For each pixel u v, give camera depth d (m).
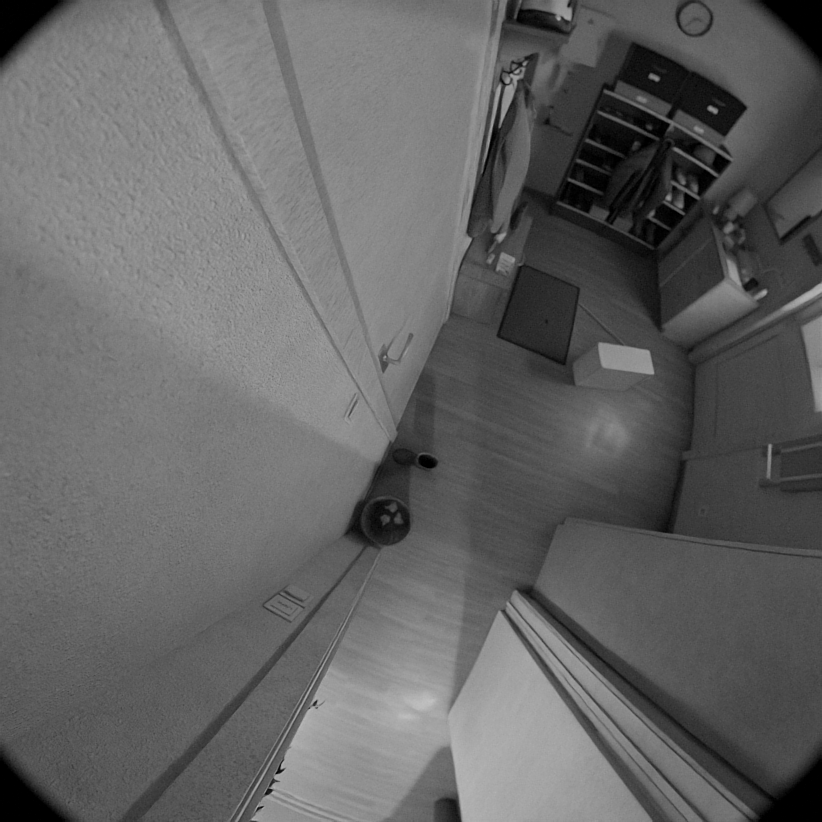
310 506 0.777
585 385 1.934
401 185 0.503
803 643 0.226
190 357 0.239
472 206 1.270
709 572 0.583
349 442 0.928
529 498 1.765
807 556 0.315
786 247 1.015
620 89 1.119
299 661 0.420
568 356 2.021
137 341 0.177
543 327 2.079
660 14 0.604
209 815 0.100
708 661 0.428
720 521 1.242
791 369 1.019
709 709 0.336
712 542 0.624
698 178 1.466
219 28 0.084
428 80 0.365
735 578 0.488
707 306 1.572
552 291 2.170
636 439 1.847
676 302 1.855
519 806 0.481
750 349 1.400
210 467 0.322
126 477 0.200
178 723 0.193
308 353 0.466
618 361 1.622
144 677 0.225
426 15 0.241
